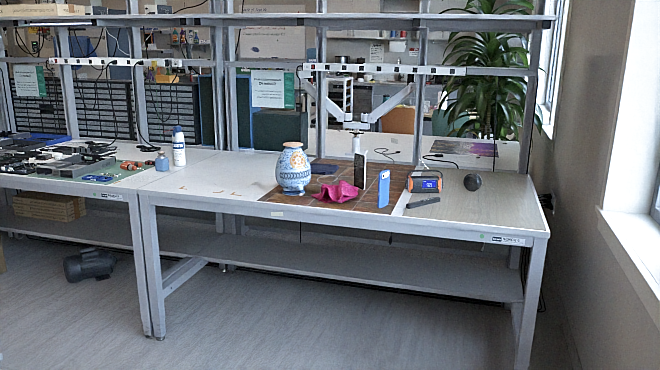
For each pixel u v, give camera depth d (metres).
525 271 3.482
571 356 2.508
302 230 3.386
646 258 1.679
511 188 2.479
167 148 3.264
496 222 2.014
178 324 2.783
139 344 2.593
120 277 3.311
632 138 2.052
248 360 2.483
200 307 2.964
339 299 3.082
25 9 3.040
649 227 1.964
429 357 2.527
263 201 2.239
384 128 5.512
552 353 2.563
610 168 2.105
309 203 2.217
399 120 5.407
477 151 3.298
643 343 1.569
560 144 3.447
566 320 2.711
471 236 2.021
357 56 7.926
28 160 2.912
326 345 2.617
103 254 3.270
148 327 2.621
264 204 2.228
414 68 2.726
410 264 2.899
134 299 3.038
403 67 2.741
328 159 3.019
